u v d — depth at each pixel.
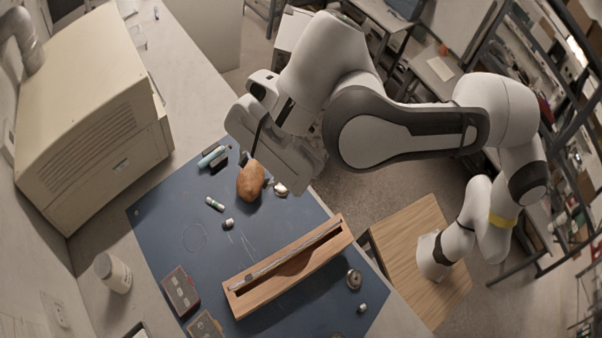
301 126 0.394
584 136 2.109
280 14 2.337
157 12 0.960
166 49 0.863
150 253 0.509
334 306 0.571
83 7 0.911
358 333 0.548
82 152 0.373
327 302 0.572
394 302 0.611
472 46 1.748
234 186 0.661
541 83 2.738
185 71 0.827
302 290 0.573
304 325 0.532
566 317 1.783
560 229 1.632
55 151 0.308
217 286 0.524
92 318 0.380
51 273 0.294
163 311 0.459
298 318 0.537
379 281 0.630
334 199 1.811
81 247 0.445
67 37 0.429
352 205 1.825
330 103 0.298
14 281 0.154
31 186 0.273
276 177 0.469
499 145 0.322
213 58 1.976
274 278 0.504
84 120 0.347
